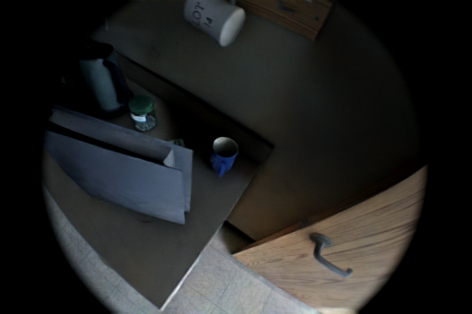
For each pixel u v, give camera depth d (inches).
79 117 9.10
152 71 24.69
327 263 16.33
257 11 12.47
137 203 14.67
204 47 17.86
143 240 16.02
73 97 23.41
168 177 9.19
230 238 51.93
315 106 15.88
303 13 11.00
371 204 11.44
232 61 17.34
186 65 20.83
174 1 15.65
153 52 22.18
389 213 10.97
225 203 20.18
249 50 15.66
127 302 36.51
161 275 14.76
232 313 40.92
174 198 11.70
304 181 23.15
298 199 26.36
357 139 15.58
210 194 20.36
